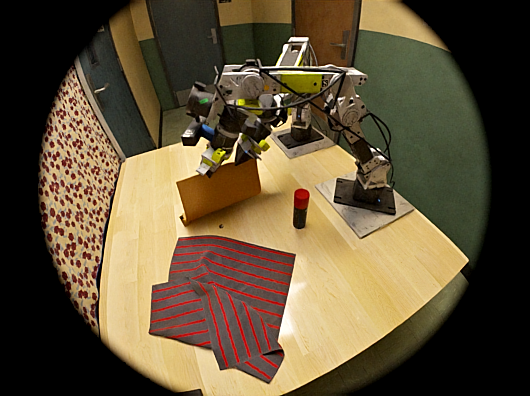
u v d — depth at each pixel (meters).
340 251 0.569
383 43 1.182
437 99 0.995
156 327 0.437
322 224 0.643
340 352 0.388
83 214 0.573
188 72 3.099
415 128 1.191
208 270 0.546
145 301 0.489
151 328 0.435
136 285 0.521
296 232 0.627
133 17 2.314
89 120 0.760
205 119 0.502
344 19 1.380
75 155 0.607
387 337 0.904
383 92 1.330
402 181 1.413
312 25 1.740
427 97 1.048
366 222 0.621
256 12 2.724
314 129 1.059
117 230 0.666
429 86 1.012
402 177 1.404
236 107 0.383
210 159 0.456
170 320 0.452
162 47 2.727
